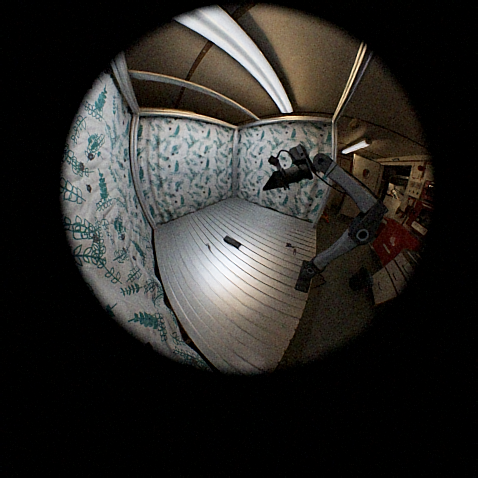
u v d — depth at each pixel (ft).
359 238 0.229
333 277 1.174
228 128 2.753
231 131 2.928
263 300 0.484
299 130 1.763
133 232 0.442
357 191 0.316
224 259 1.164
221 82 1.158
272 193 2.907
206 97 1.751
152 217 1.289
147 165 1.087
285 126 1.980
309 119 1.358
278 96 1.504
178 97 1.224
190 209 2.385
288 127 1.930
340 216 4.605
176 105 1.588
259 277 0.863
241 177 3.505
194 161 2.209
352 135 1.822
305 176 0.850
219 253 1.273
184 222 1.944
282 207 2.673
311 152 1.773
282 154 2.335
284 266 1.012
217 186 3.159
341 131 2.177
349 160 5.164
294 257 1.161
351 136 1.955
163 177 1.517
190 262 0.930
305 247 1.325
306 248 1.293
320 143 1.532
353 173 3.373
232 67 0.655
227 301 0.455
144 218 1.007
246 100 2.219
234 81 1.179
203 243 1.459
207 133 2.211
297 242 1.518
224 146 2.912
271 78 0.850
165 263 0.686
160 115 0.840
